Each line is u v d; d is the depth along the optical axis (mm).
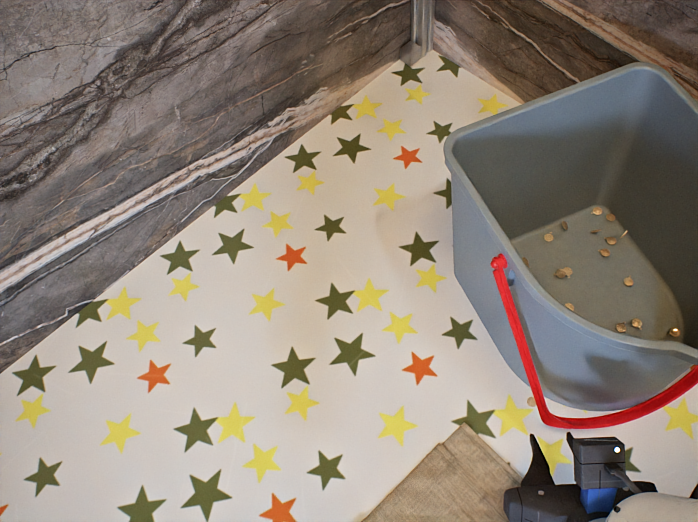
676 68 881
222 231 1046
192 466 861
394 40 1170
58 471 867
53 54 712
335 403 894
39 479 863
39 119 746
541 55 1040
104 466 867
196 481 851
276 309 971
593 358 714
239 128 1006
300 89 1058
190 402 905
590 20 930
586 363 733
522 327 781
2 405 917
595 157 931
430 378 905
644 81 835
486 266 814
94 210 889
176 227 1036
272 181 1091
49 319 949
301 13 956
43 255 870
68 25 705
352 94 1174
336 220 1045
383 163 1098
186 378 924
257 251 1023
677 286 926
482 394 890
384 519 812
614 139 916
